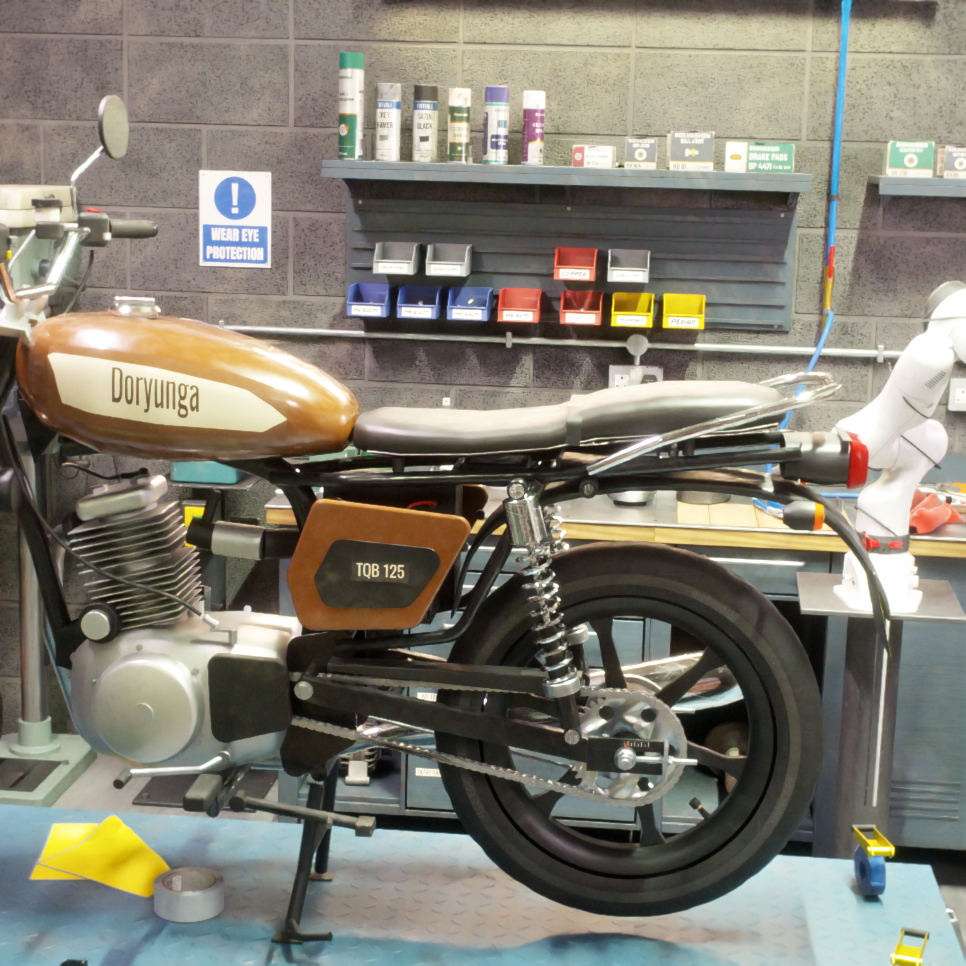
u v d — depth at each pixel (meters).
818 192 4.643
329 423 2.548
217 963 2.586
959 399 4.665
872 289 4.676
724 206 4.674
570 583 2.598
